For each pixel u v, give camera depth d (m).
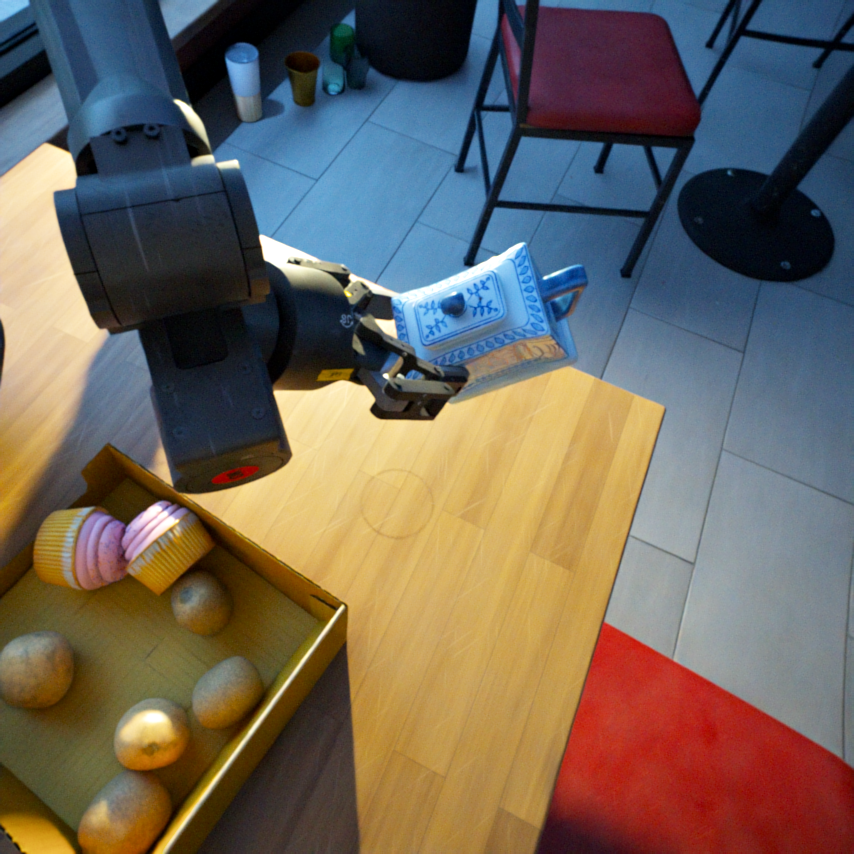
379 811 0.469
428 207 1.849
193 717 0.481
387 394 0.394
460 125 2.041
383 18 1.974
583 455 0.629
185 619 0.474
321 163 1.898
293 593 0.507
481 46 2.266
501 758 0.492
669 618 1.322
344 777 0.477
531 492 0.604
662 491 1.463
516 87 1.417
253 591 0.531
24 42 1.489
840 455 1.554
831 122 1.629
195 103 1.977
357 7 2.042
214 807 0.413
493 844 0.465
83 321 0.654
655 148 2.071
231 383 0.297
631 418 0.655
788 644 1.317
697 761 0.760
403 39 2.002
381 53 2.067
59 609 0.510
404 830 0.464
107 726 0.475
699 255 1.848
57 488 0.566
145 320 0.273
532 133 1.416
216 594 0.486
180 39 1.650
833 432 1.585
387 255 1.744
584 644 0.540
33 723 0.473
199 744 0.472
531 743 0.499
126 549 0.492
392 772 0.481
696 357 1.664
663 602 1.337
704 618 1.328
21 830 0.387
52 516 0.495
